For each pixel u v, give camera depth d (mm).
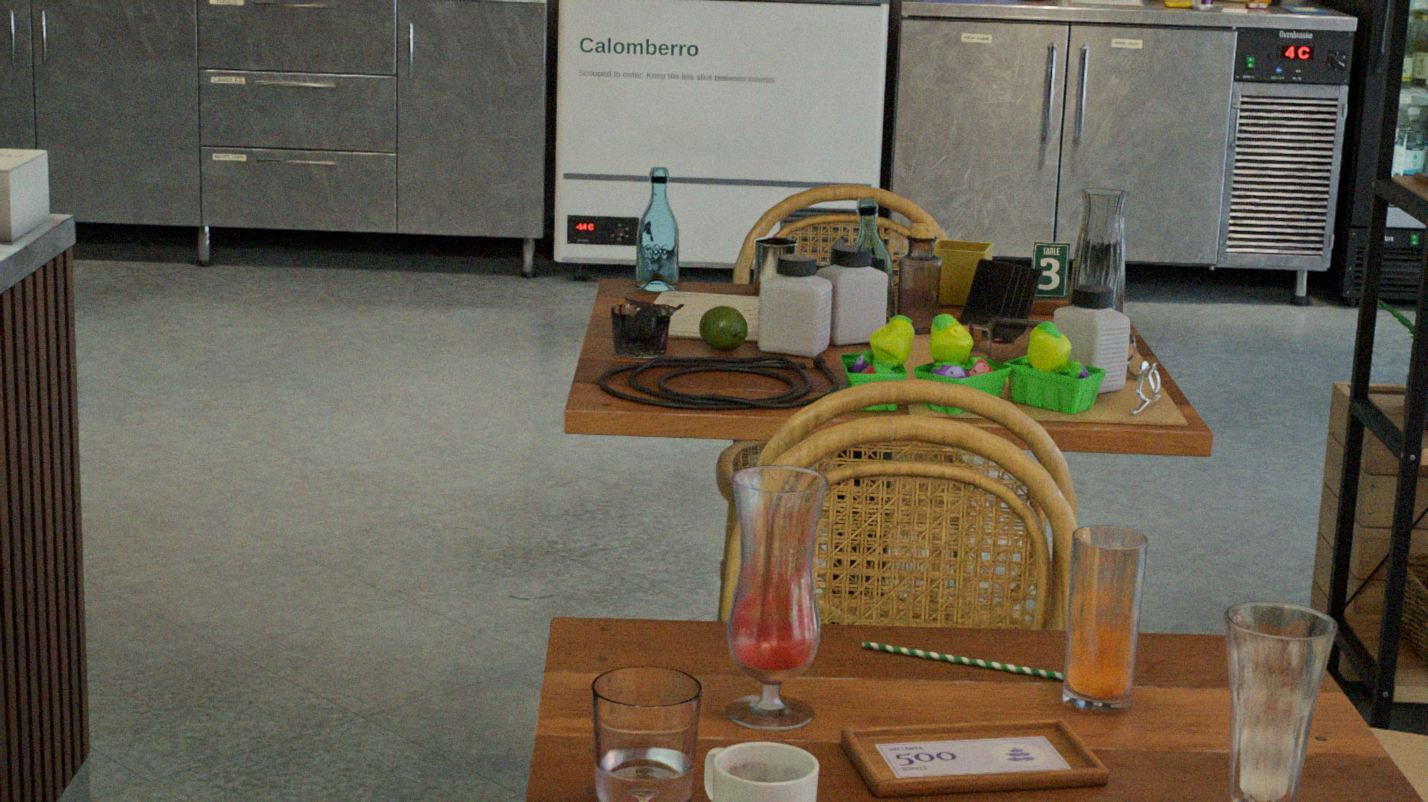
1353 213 7195
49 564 3164
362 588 4467
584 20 7030
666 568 4643
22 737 3067
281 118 7128
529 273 7304
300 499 5001
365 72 7091
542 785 1803
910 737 1904
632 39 7043
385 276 7265
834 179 7143
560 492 5116
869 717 1959
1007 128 7094
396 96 7123
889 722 1950
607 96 7086
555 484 5173
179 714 3841
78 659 3341
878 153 7127
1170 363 6497
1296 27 7009
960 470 2448
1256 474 5445
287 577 4513
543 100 7107
